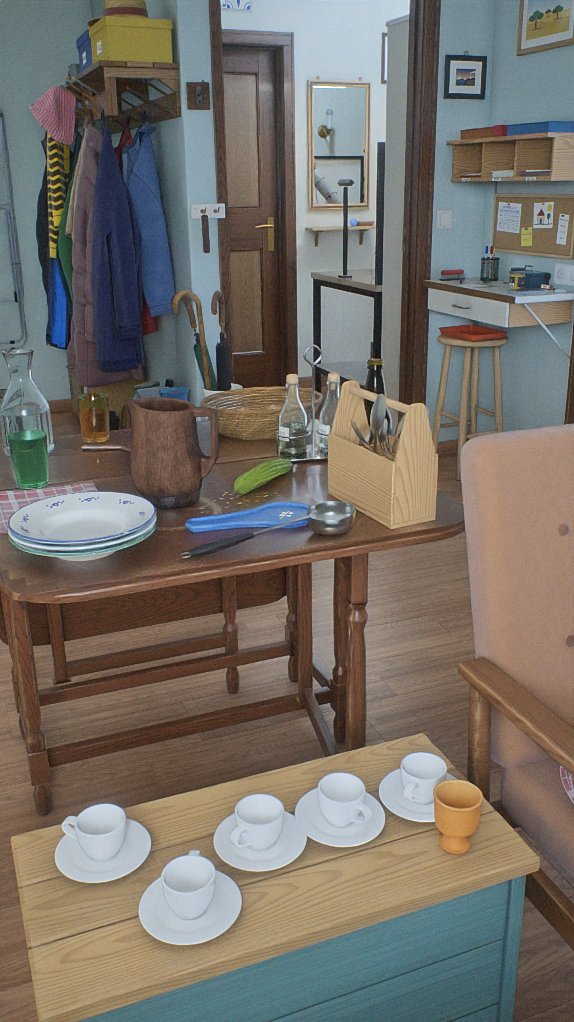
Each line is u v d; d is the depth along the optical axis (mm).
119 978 1016
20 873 1173
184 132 3570
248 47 5264
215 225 3728
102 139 3539
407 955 1178
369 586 3062
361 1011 1179
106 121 4805
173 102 3584
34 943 1065
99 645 2693
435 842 1218
